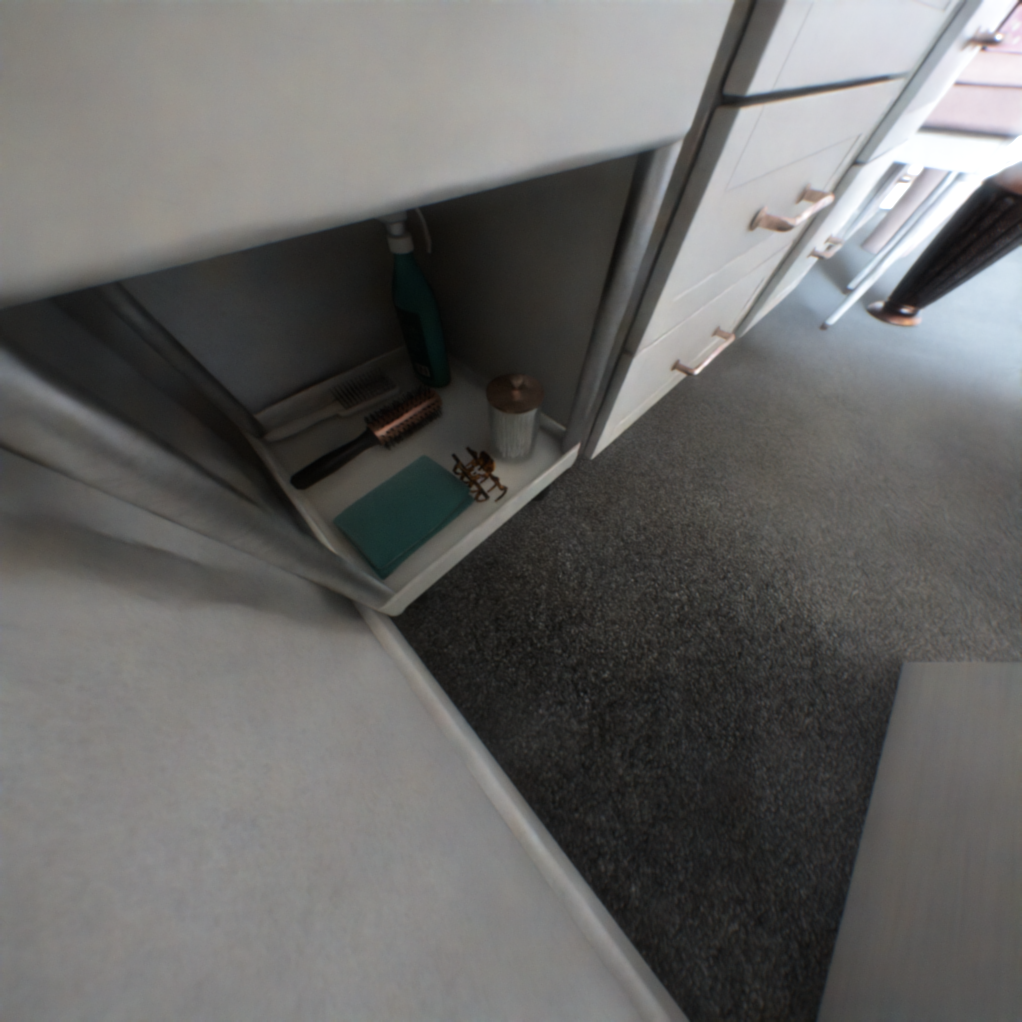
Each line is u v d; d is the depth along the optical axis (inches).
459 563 18.94
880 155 19.23
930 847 10.93
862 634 16.99
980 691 12.88
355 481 14.99
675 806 13.06
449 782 9.47
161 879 2.80
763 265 18.08
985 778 11.06
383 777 6.79
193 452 11.73
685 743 14.23
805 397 28.35
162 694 4.04
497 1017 4.75
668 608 17.61
